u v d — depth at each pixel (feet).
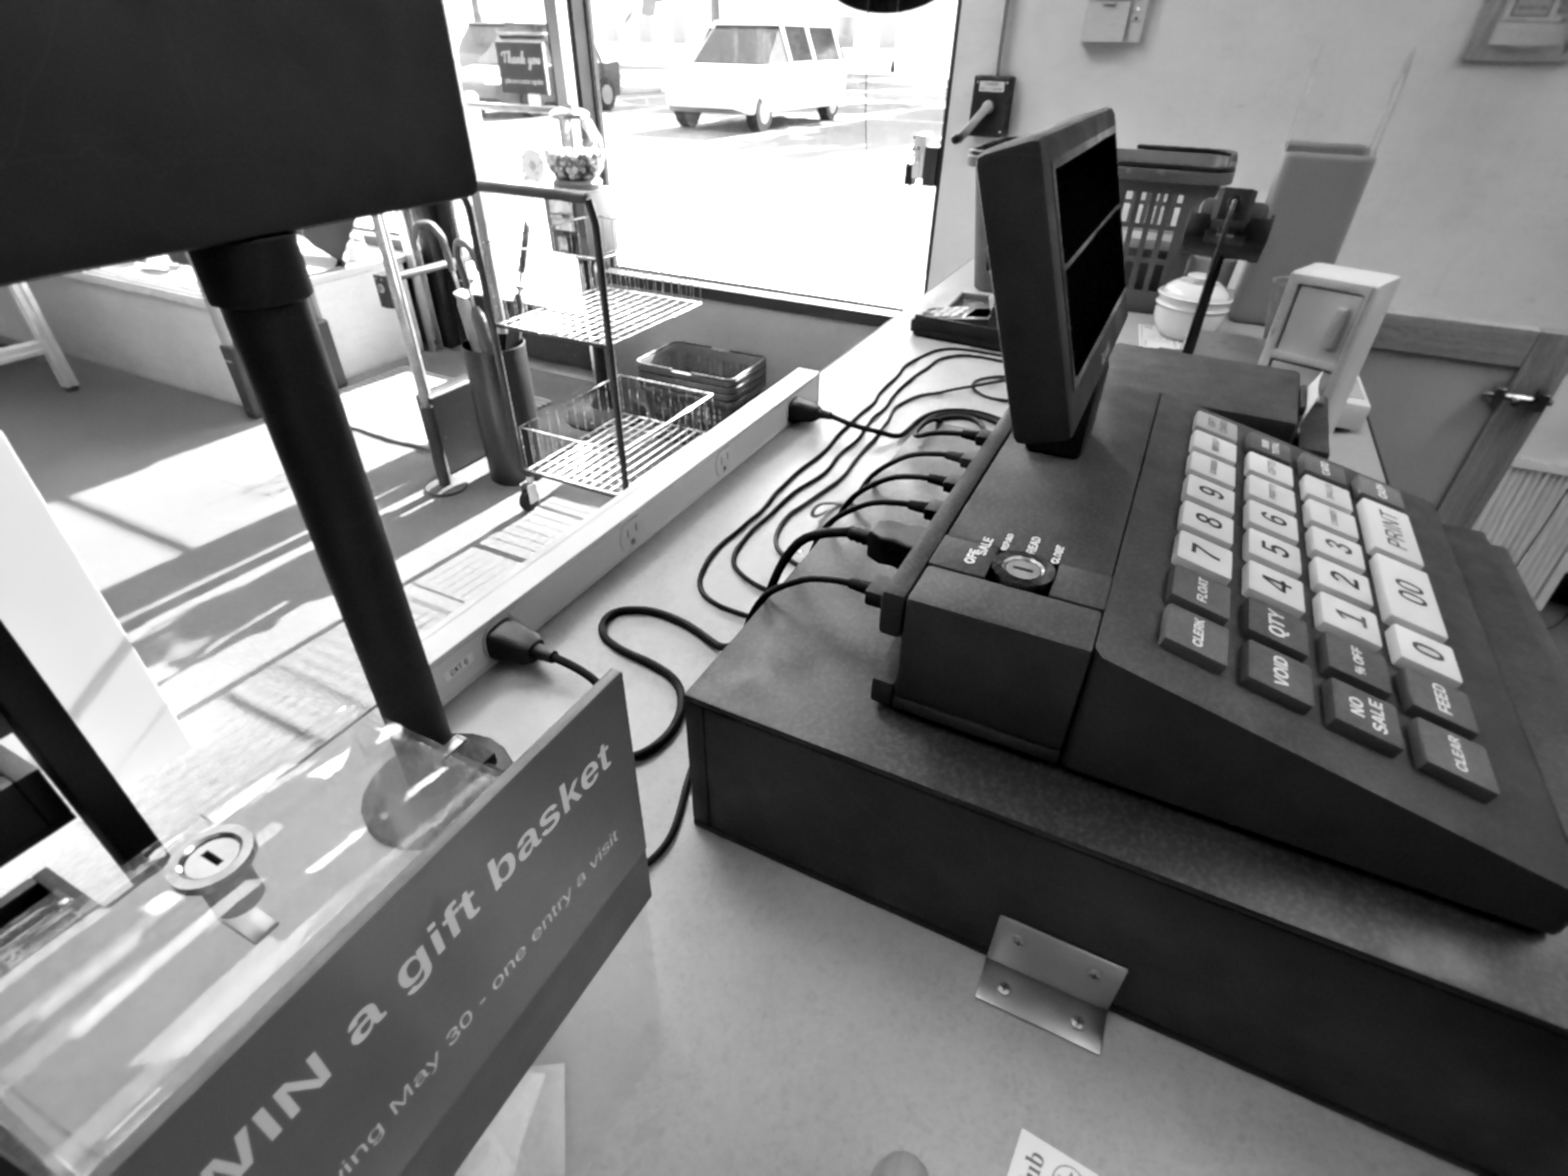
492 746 1.666
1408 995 0.969
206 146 0.866
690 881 1.429
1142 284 4.468
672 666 1.917
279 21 0.897
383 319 11.900
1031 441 1.264
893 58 7.918
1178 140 6.883
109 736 5.115
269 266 0.966
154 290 10.135
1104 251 1.456
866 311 9.326
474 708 1.787
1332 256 4.040
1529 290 6.353
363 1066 0.573
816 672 1.378
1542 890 0.947
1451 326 4.755
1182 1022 1.183
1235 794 1.074
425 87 1.080
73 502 8.508
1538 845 0.972
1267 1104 1.142
